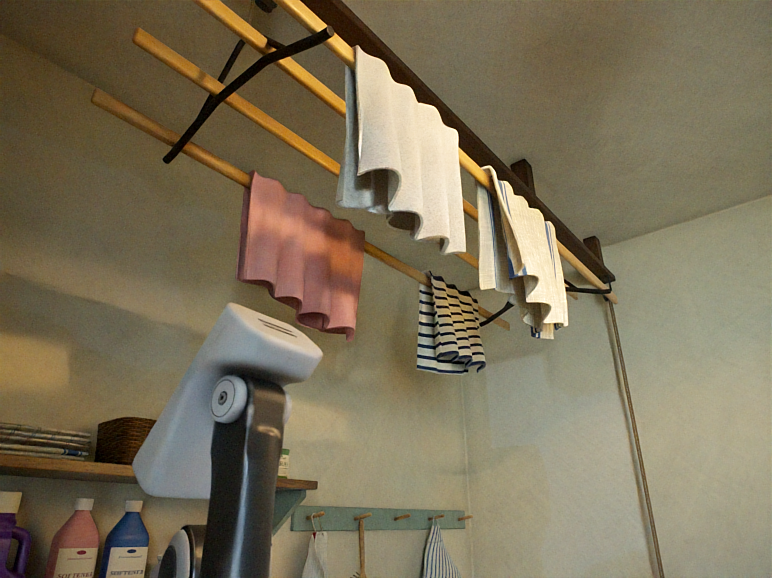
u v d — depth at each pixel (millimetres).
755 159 1899
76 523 1107
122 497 1333
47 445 1064
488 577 2356
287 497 1572
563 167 1947
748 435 1904
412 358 2499
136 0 1316
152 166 1670
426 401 2493
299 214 1172
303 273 1114
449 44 1446
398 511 2102
